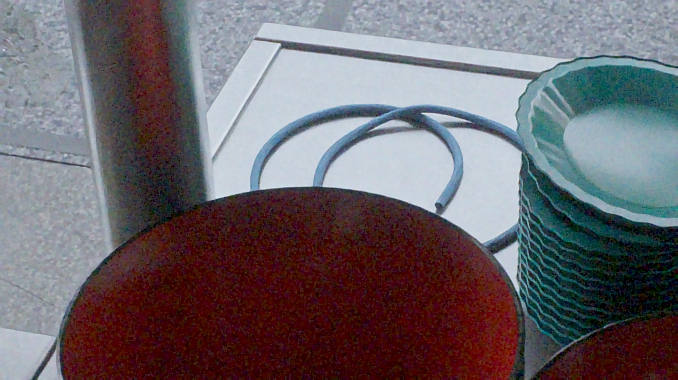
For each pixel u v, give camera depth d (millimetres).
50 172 2427
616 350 624
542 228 812
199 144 720
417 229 699
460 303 689
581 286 804
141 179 713
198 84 707
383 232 708
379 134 1013
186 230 704
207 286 716
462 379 689
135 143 702
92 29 672
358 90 1052
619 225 793
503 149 996
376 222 708
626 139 852
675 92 869
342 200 710
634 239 781
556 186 804
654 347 628
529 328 872
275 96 1051
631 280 797
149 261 697
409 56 1073
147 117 695
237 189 977
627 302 802
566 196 812
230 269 718
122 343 687
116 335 684
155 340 704
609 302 802
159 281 702
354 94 1048
